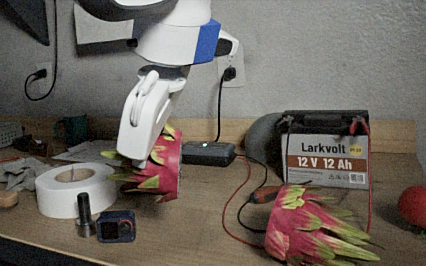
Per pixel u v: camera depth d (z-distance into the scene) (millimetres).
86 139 1221
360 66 856
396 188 643
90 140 1256
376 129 835
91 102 1285
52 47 1352
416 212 472
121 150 410
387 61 827
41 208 684
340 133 656
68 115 1260
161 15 389
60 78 1348
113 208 682
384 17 821
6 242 609
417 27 792
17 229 634
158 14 390
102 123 1243
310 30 902
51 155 1091
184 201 682
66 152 1107
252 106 997
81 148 1134
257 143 851
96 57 1252
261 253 490
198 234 557
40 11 1325
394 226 521
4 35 1480
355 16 850
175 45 401
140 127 392
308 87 919
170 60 410
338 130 657
